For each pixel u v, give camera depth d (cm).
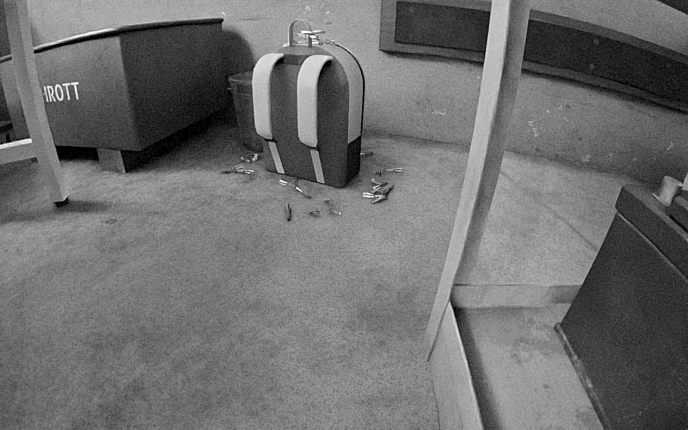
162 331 53.6
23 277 60.4
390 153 127.5
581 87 115.4
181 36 109.0
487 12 107.4
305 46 85.7
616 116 116.0
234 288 64.2
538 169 122.2
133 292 60.9
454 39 115.7
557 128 126.7
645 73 98.7
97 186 100.3
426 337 37.1
